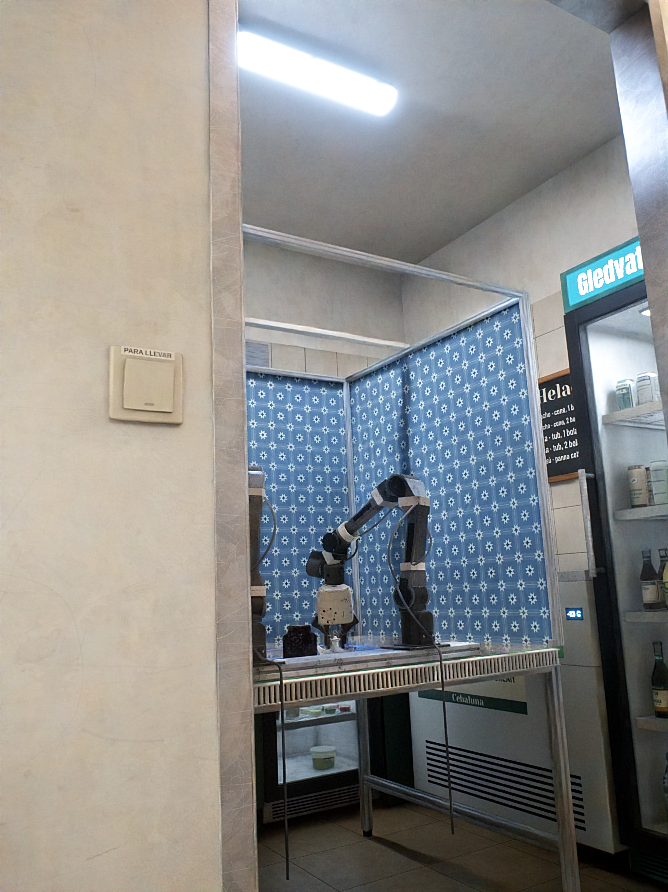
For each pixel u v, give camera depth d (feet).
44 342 2.564
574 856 6.314
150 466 2.679
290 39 8.130
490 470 7.616
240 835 2.579
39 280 2.595
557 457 10.727
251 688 2.705
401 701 10.418
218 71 3.151
